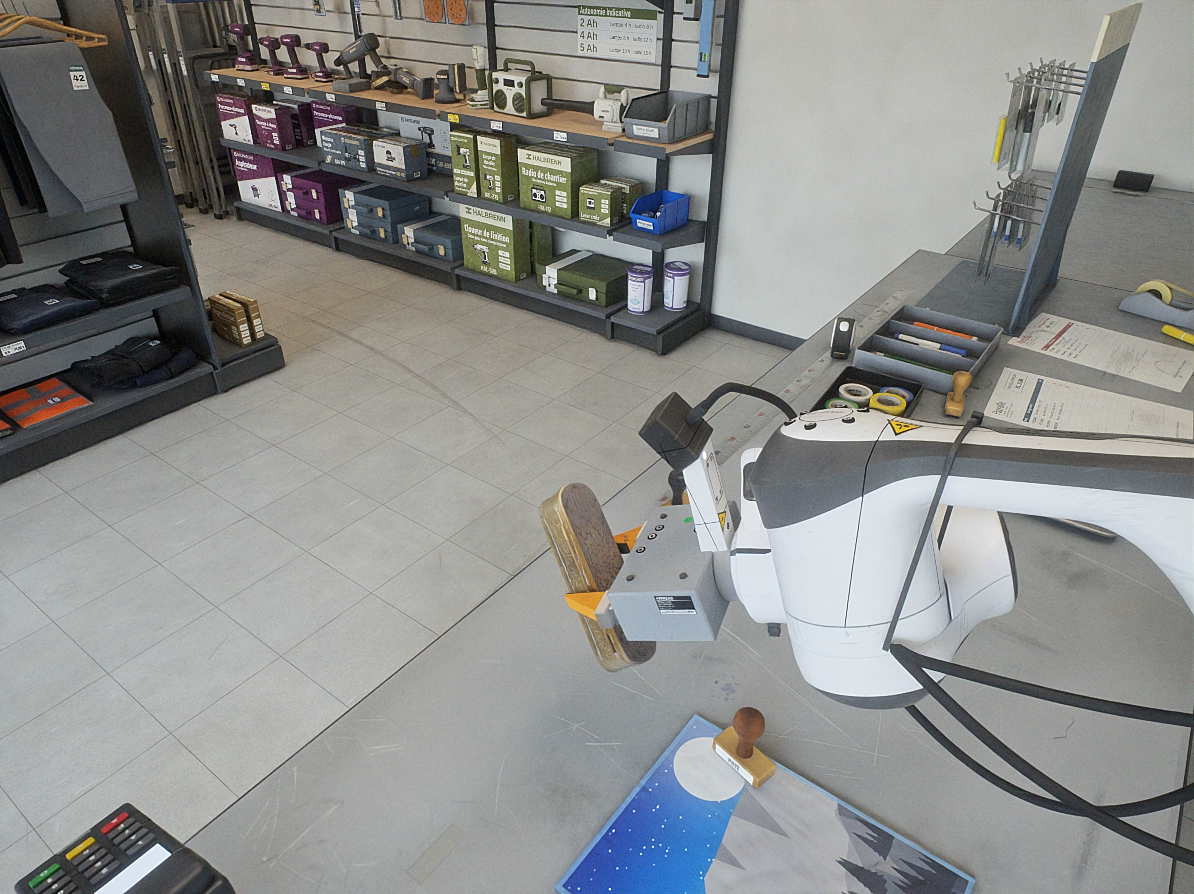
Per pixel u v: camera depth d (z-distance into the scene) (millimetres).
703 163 3524
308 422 3084
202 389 3203
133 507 2620
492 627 918
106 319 2823
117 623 2179
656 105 3359
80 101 2567
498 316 3957
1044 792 745
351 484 2738
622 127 3336
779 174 3337
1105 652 893
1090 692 845
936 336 1536
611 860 684
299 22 4648
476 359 3553
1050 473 383
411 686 845
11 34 2654
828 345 1562
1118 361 1510
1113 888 670
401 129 4292
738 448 1243
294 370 3451
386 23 4245
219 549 2444
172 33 5150
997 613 509
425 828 711
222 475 2778
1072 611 947
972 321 1571
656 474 1182
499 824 715
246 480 2754
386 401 3228
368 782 749
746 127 3336
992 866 686
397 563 2396
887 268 3232
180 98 5004
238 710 1938
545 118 3594
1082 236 2150
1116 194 2509
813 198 3293
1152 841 385
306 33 4652
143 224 3078
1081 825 718
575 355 3595
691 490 587
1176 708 828
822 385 1422
